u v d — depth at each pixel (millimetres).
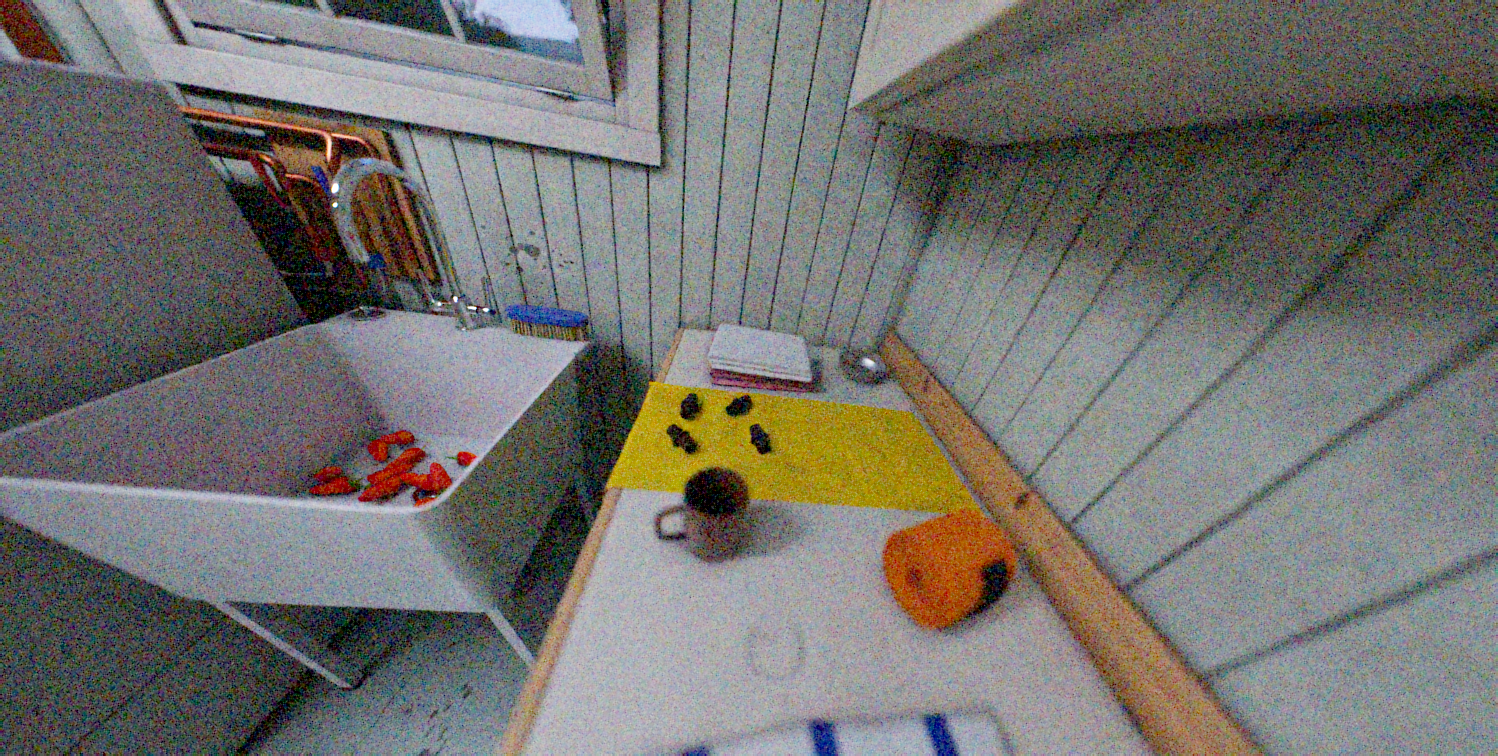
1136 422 397
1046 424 514
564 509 1428
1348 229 261
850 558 466
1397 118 243
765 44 671
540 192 794
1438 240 224
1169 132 389
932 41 353
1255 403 304
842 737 303
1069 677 381
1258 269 310
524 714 282
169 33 591
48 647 498
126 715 578
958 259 768
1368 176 254
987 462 600
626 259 892
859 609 410
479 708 886
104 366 526
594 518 1137
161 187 563
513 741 268
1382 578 233
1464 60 187
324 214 771
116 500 389
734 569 426
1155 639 343
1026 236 584
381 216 782
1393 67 207
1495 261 205
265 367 657
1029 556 498
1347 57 209
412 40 622
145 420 516
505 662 977
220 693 701
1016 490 534
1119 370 424
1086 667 393
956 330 750
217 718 699
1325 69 225
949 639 397
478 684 925
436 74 663
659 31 646
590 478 1353
